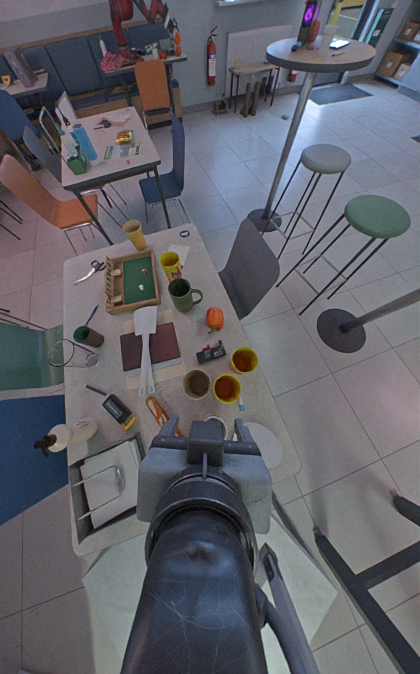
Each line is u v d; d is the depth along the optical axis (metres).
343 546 0.898
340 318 1.362
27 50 1.980
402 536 0.897
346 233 1.729
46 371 0.868
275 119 2.751
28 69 1.800
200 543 0.069
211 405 0.523
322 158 0.953
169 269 0.580
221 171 2.232
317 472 1.028
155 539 0.089
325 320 1.367
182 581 0.059
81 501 0.411
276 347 1.327
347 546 0.897
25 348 0.832
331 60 0.767
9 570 0.921
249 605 0.054
